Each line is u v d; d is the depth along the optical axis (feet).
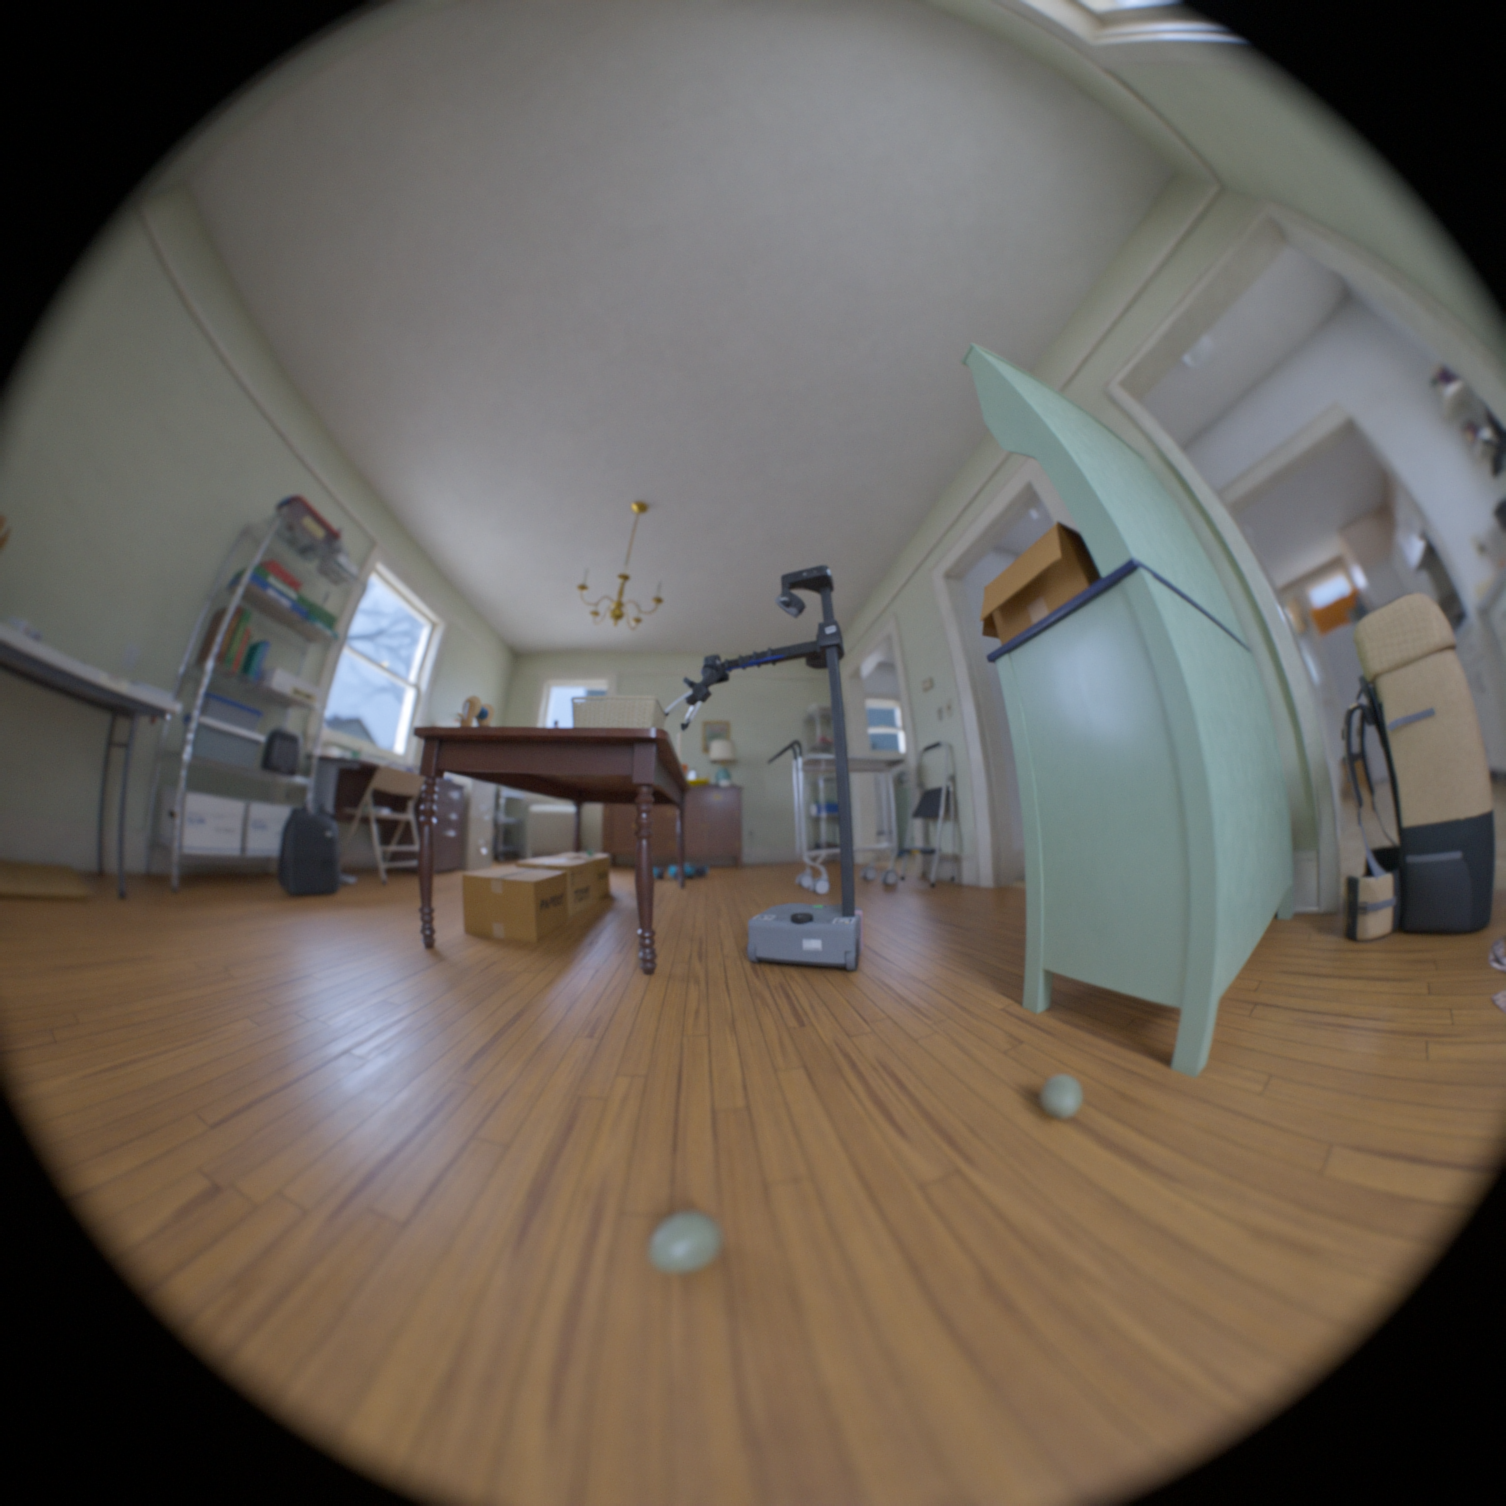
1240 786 1.104
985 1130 0.913
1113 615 1.475
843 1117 1.186
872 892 6.988
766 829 14.174
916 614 8.864
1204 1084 0.552
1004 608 2.413
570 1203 0.579
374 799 5.604
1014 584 2.121
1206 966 0.802
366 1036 1.015
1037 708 2.111
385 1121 0.569
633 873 10.486
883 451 6.158
